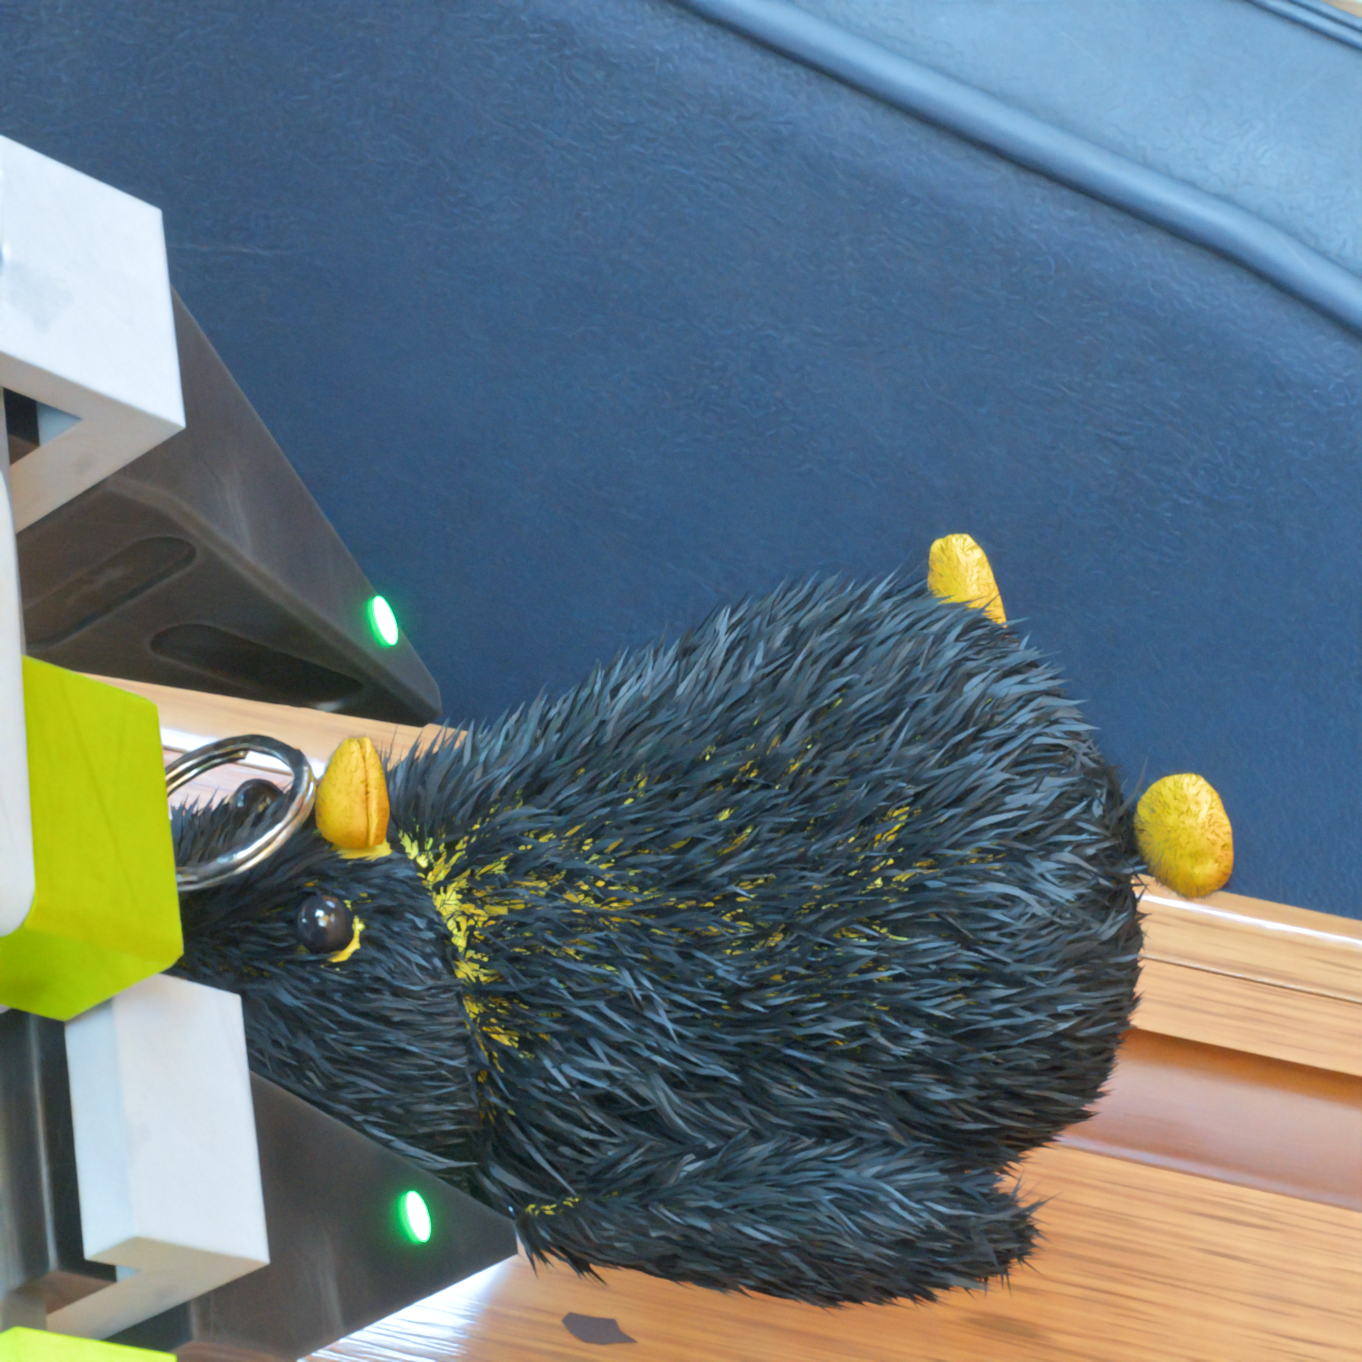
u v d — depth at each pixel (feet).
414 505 2.183
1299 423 1.811
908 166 1.840
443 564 2.211
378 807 1.211
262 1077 1.078
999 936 1.225
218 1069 1.008
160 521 1.145
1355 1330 1.548
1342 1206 1.587
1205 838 1.216
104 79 1.986
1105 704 2.017
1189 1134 1.605
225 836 1.222
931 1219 1.179
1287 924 1.636
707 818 1.230
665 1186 1.194
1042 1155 1.582
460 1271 1.159
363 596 1.256
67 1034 0.996
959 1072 1.228
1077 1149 1.596
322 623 1.220
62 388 1.074
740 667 1.261
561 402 2.076
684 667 1.274
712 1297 1.551
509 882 1.218
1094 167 1.787
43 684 0.964
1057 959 1.227
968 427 1.936
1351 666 1.876
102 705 0.977
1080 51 1.810
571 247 1.993
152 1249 0.971
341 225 2.047
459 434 2.129
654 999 1.204
